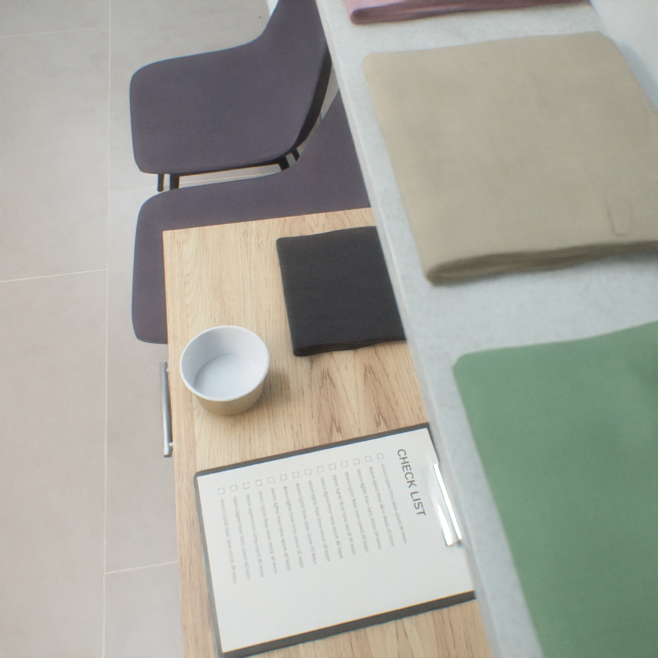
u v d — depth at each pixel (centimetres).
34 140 264.9
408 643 85.9
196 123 200.1
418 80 55.8
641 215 48.2
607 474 37.7
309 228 122.8
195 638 85.9
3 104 276.0
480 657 85.1
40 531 183.4
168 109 203.0
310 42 195.0
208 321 111.7
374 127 55.3
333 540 92.3
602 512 36.6
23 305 223.0
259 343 102.8
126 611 172.8
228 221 179.7
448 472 40.4
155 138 196.1
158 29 304.3
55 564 178.8
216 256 119.1
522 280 47.1
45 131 267.7
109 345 215.2
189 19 308.6
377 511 94.5
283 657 84.9
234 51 216.9
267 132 197.3
